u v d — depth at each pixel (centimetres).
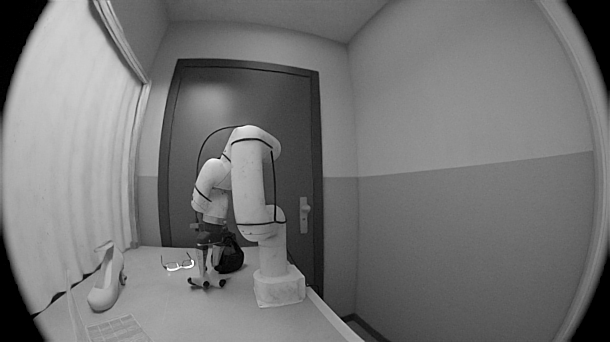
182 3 78.4
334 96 138.5
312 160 127.0
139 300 31.4
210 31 105.0
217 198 53.4
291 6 103.8
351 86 145.6
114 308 22.8
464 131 63.1
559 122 20.4
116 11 31.1
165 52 92.2
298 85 127.2
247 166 39.6
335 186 133.0
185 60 97.0
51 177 18.0
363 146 134.7
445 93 70.0
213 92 105.3
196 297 42.5
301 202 121.1
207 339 26.5
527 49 25.0
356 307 131.2
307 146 126.5
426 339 64.9
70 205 27.5
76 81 23.6
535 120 30.8
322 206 126.4
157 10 66.2
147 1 50.4
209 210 51.9
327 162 132.0
